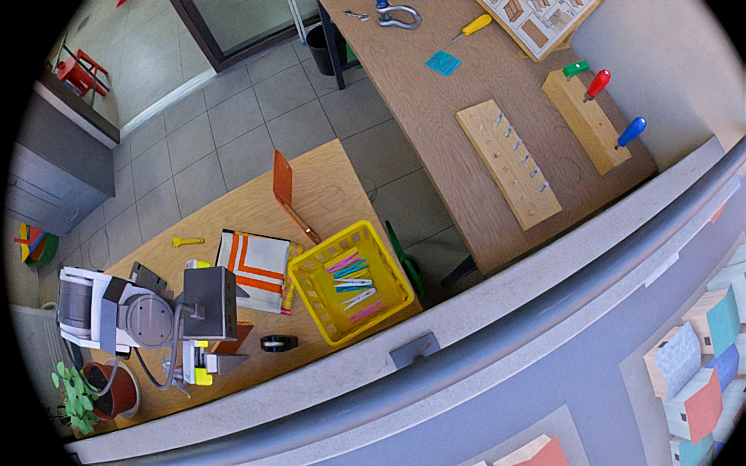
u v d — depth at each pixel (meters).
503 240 0.715
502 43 0.838
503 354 0.310
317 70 1.759
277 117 1.695
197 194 1.611
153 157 1.676
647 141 0.755
